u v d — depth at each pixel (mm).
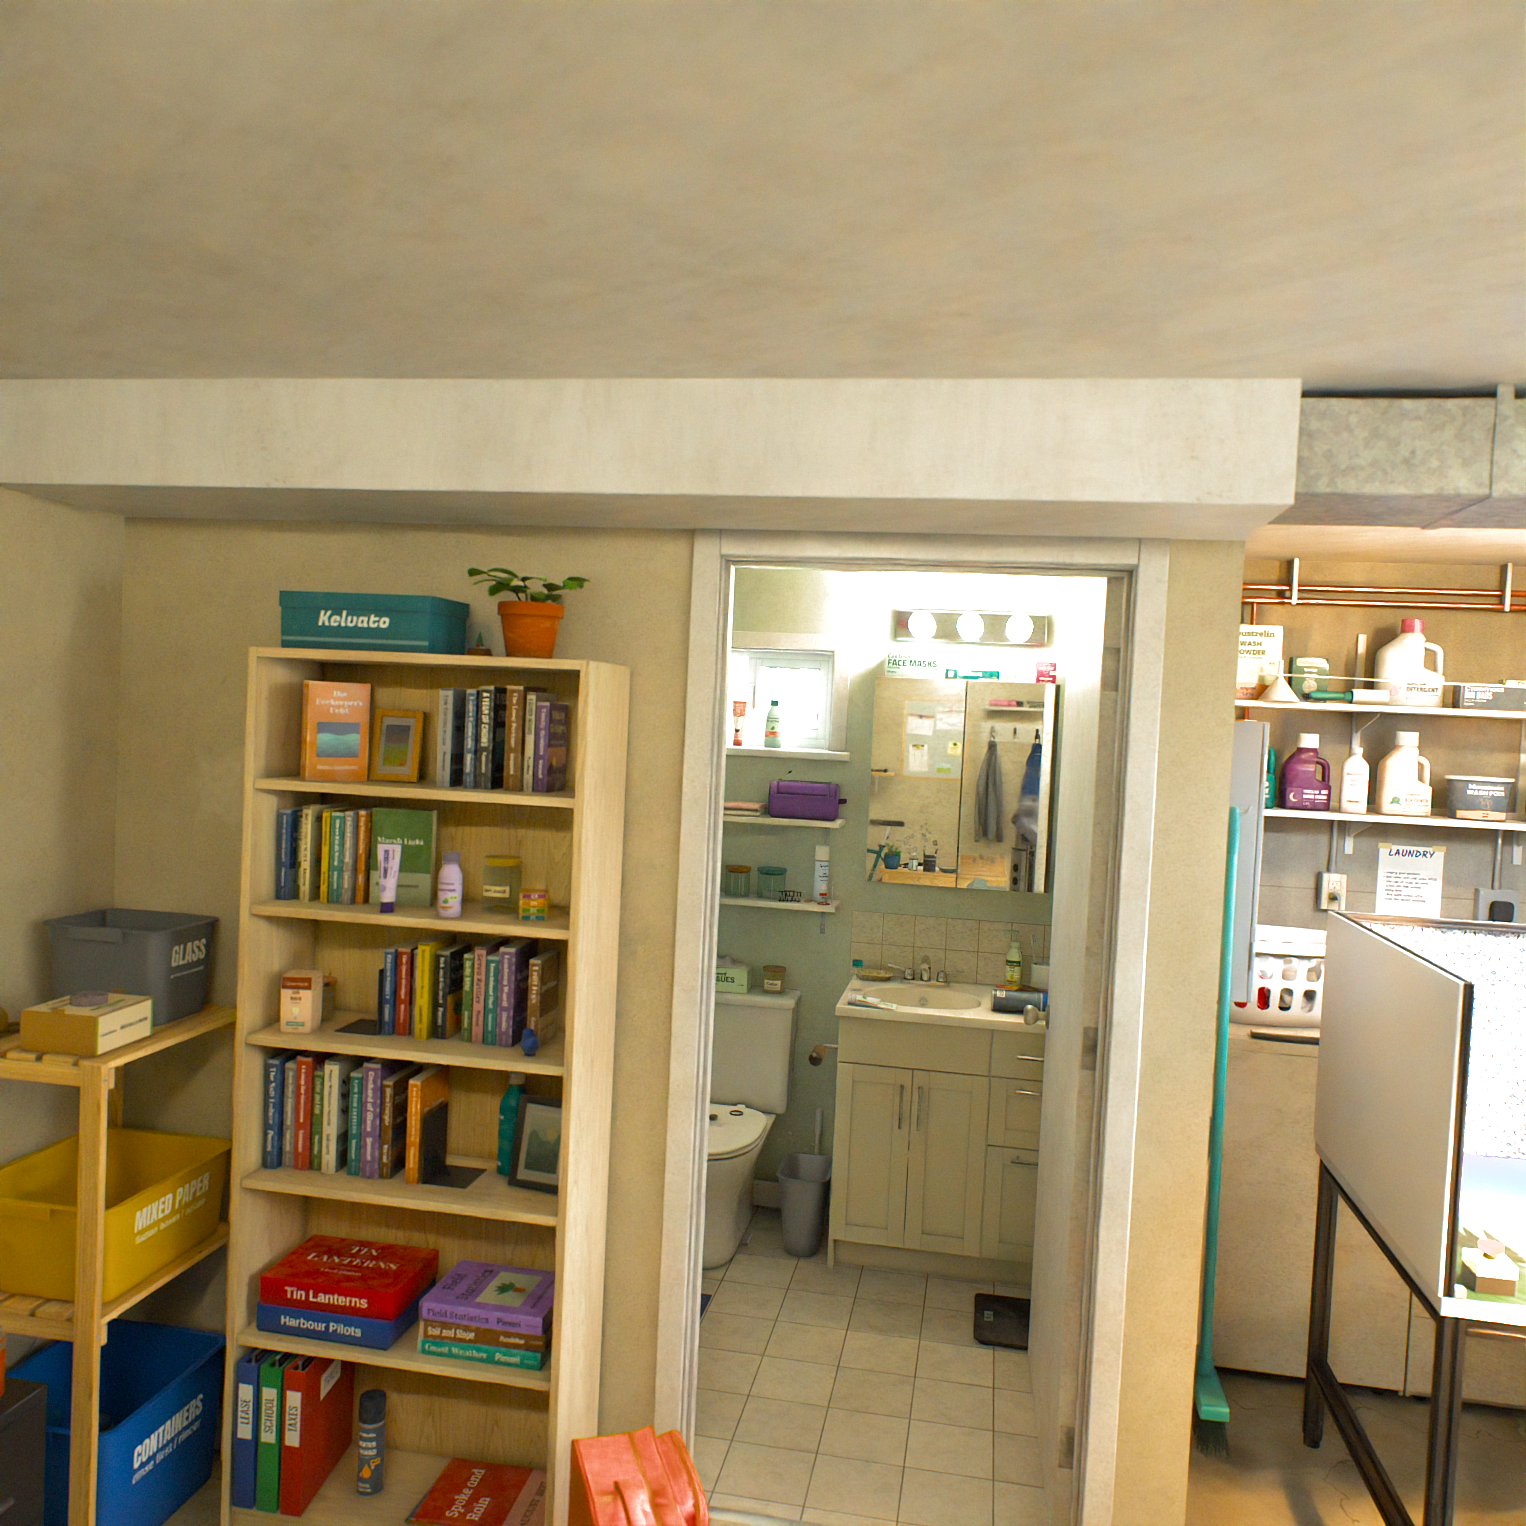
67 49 1146
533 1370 2441
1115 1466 2491
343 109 1238
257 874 2506
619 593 2623
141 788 2835
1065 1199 2702
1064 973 2979
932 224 1454
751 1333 3482
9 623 2512
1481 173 1259
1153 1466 2478
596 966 2482
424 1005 2514
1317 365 1927
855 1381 3256
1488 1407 3277
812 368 2077
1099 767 2566
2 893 2532
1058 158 1270
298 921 2665
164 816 2827
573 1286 2447
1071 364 1984
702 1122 2653
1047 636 4175
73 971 2568
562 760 2554
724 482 2170
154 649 2820
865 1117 3868
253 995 2515
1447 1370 2228
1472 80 1084
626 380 2196
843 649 4285
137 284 1809
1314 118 1164
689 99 1184
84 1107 2293
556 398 2219
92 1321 2302
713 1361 3322
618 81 1157
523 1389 2680
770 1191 4384
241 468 2332
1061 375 2048
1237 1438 3076
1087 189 1340
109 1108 2819
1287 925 4062
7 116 1289
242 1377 2508
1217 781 2420
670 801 2616
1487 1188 2776
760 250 1561
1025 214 1413
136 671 2829
